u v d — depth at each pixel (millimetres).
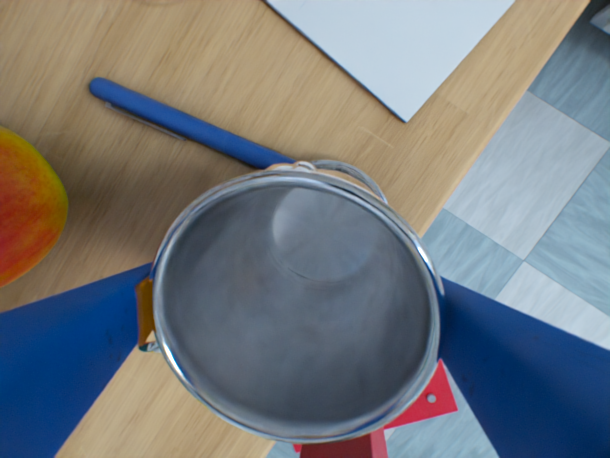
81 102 183
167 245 89
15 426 52
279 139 174
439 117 166
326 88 170
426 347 88
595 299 862
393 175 170
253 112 174
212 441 190
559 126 842
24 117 187
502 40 160
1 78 187
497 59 161
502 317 76
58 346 62
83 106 183
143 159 182
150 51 177
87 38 180
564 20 157
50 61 183
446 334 89
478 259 884
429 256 81
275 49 171
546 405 54
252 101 174
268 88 173
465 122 165
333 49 164
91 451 198
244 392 106
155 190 183
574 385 53
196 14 174
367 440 502
